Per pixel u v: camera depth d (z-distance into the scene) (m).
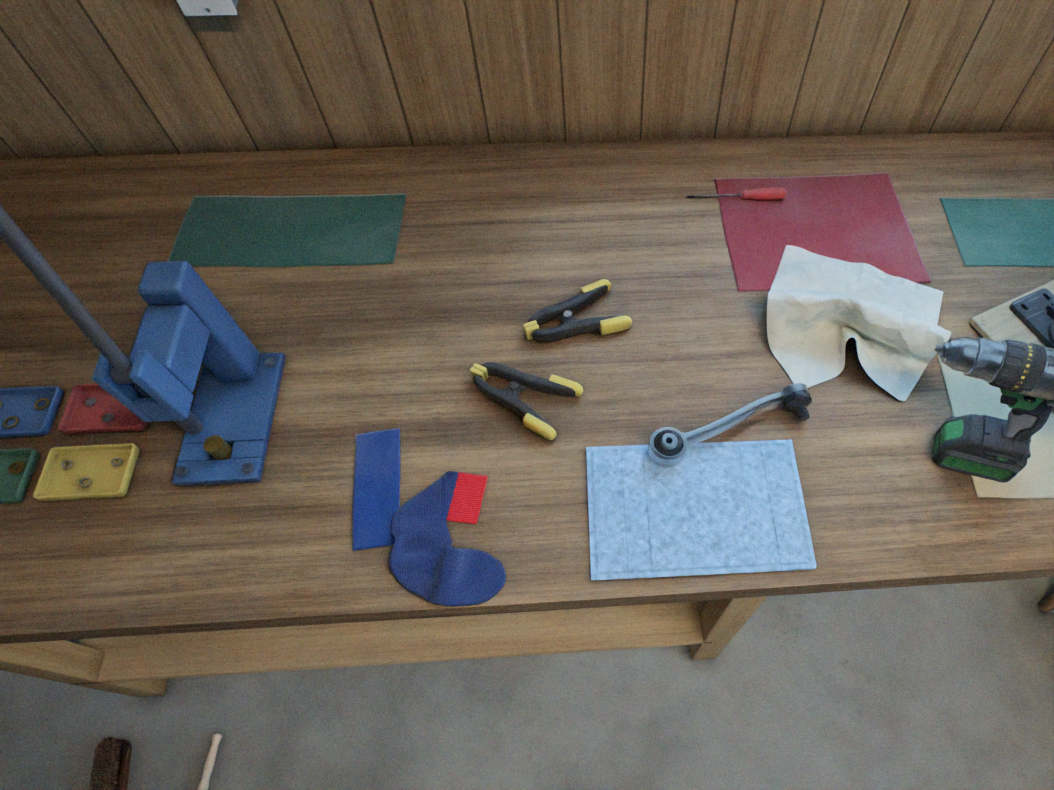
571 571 0.809
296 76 1.059
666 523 0.837
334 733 1.450
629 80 1.104
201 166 1.130
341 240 1.055
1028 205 1.127
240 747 1.433
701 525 0.836
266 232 1.060
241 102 1.091
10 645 1.096
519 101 1.124
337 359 0.948
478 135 1.177
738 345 0.975
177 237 1.051
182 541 0.816
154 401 0.718
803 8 1.018
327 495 0.849
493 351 0.960
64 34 0.976
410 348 0.960
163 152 1.162
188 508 0.837
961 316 1.010
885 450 0.897
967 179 1.157
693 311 1.003
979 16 1.046
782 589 0.815
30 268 0.578
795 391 0.895
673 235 1.076
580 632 1.347
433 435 0.893
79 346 0.950
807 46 1.072
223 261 1.029
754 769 1.434
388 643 1.329
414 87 1.089
